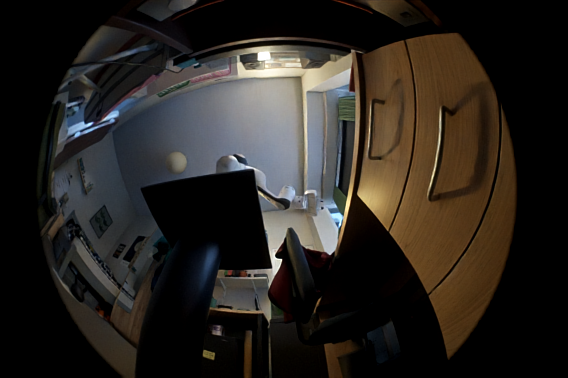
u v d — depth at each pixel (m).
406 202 0.218
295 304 0.561
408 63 0.117
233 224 0.372
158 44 0.253
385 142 0.265
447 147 0.106
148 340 0.075
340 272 0.644
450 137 0.095
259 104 2.021
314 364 0.536
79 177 0.925
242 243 0.405
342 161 2.027
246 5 0.160
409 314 0.171
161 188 0.317
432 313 0.098
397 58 0.136
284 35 0.221
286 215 2.719
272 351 0.682
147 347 0.061
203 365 0.420
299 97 1.987
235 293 1.454
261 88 1.908
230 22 0.190
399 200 0.239
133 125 1.896
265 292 1.470
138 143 2.086
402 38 0.162
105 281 0.544
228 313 0.917
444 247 0.111
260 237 0.396
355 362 0.353
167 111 1.915
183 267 0.230
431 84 0.093
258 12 0.178
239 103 1.996
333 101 1.697
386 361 0.312
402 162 0.221
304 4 0.160
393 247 0.599
